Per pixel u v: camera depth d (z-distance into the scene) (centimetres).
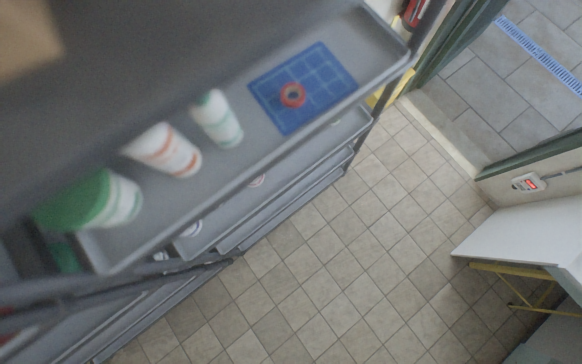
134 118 25.6
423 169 205.8
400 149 209.8
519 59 232.9
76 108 25.6
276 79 69.0
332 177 189.1
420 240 192.1
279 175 102.7
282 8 29.0
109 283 57.3
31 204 25.7
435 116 217.2
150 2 28.9
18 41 24.0
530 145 212.3
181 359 170.8
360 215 196.0
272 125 65.9
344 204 198.0
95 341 123.2
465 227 195.0
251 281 183.2
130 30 28.0
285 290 182.1
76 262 81.9
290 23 29.0
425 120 216.1
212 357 171.3
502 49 235.4
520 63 231.9
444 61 206.2
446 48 177.2
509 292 184.0
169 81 26.5
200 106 47.2
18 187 23.6
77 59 27.0
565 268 103.0
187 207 60.4
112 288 71.2
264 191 101.0
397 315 179.2
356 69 70.4
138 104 25.8
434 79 226.5
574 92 225.3
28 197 24.8
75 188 47.6
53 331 87.9
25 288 40.3
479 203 199.6
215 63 27.1
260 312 178.4
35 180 23.9
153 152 46.1
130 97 26.0
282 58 70.9
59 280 46.0
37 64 26.5
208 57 27.3
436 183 203.2
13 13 22.5
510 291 184.1
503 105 221.2
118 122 25.3
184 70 26.8
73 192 47.4
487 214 197.7
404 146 210.5
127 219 57.9
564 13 246.6
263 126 65.8
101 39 27.6
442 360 172.8
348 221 194.7
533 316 180.4
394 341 175.3
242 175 59.4
